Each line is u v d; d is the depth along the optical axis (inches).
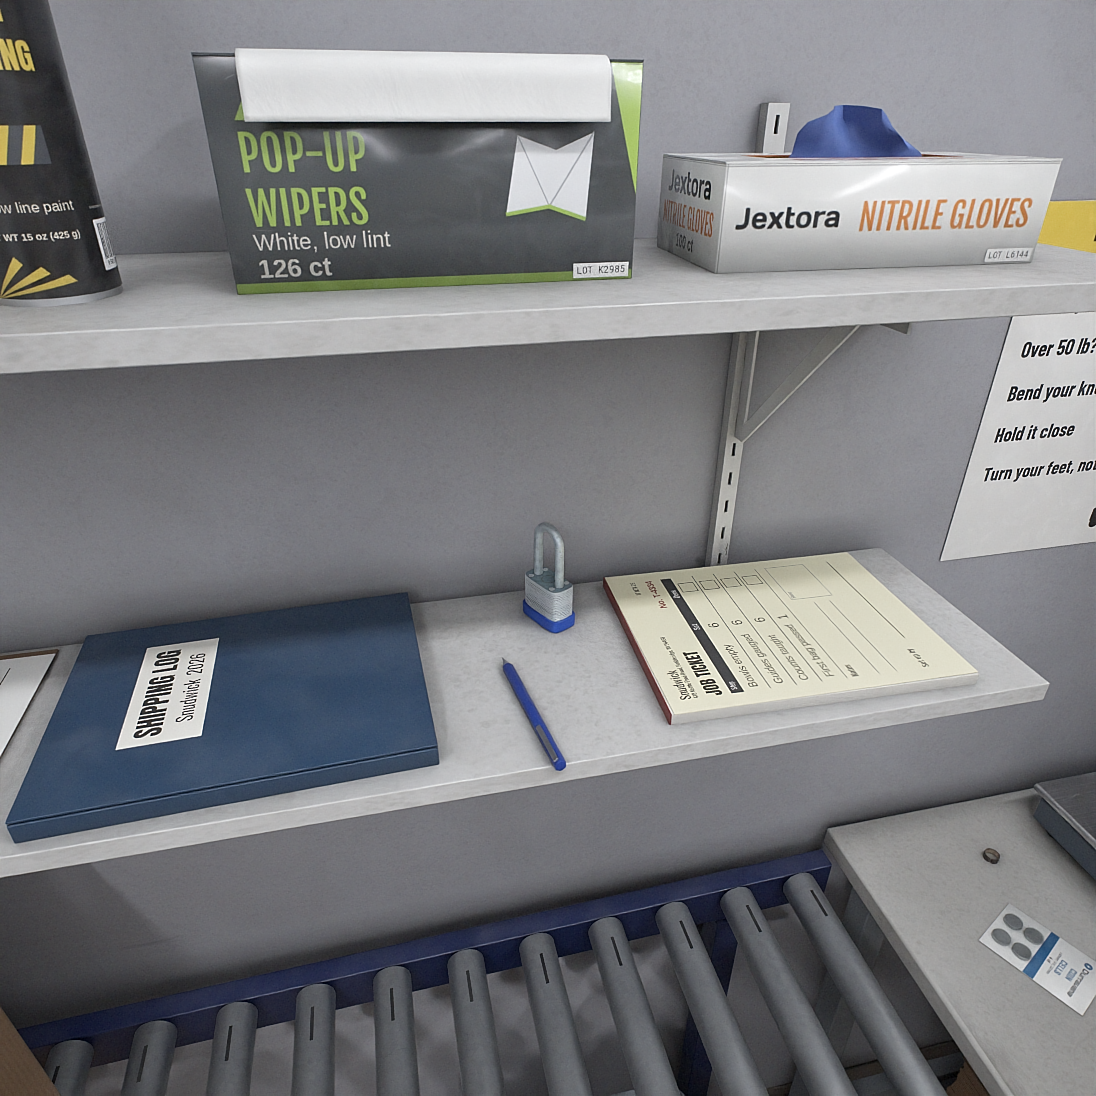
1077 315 31.63
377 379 26.61
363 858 37.89
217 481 27.11
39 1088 31.94
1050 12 25.64
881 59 25.18
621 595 30.26
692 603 29.77
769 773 41.63
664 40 23.53
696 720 24.60
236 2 20.82
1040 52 26.20
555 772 23.09
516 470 29.48
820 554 34.90
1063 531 37.53
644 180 25.38
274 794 21.89
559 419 28.84
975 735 44.06
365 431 27.41
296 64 15.34
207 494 27.25
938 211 20.16
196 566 28.48
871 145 21.59
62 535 26.82
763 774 41.56
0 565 26.85
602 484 30.61
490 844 39.44
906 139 26.63
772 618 28.88
